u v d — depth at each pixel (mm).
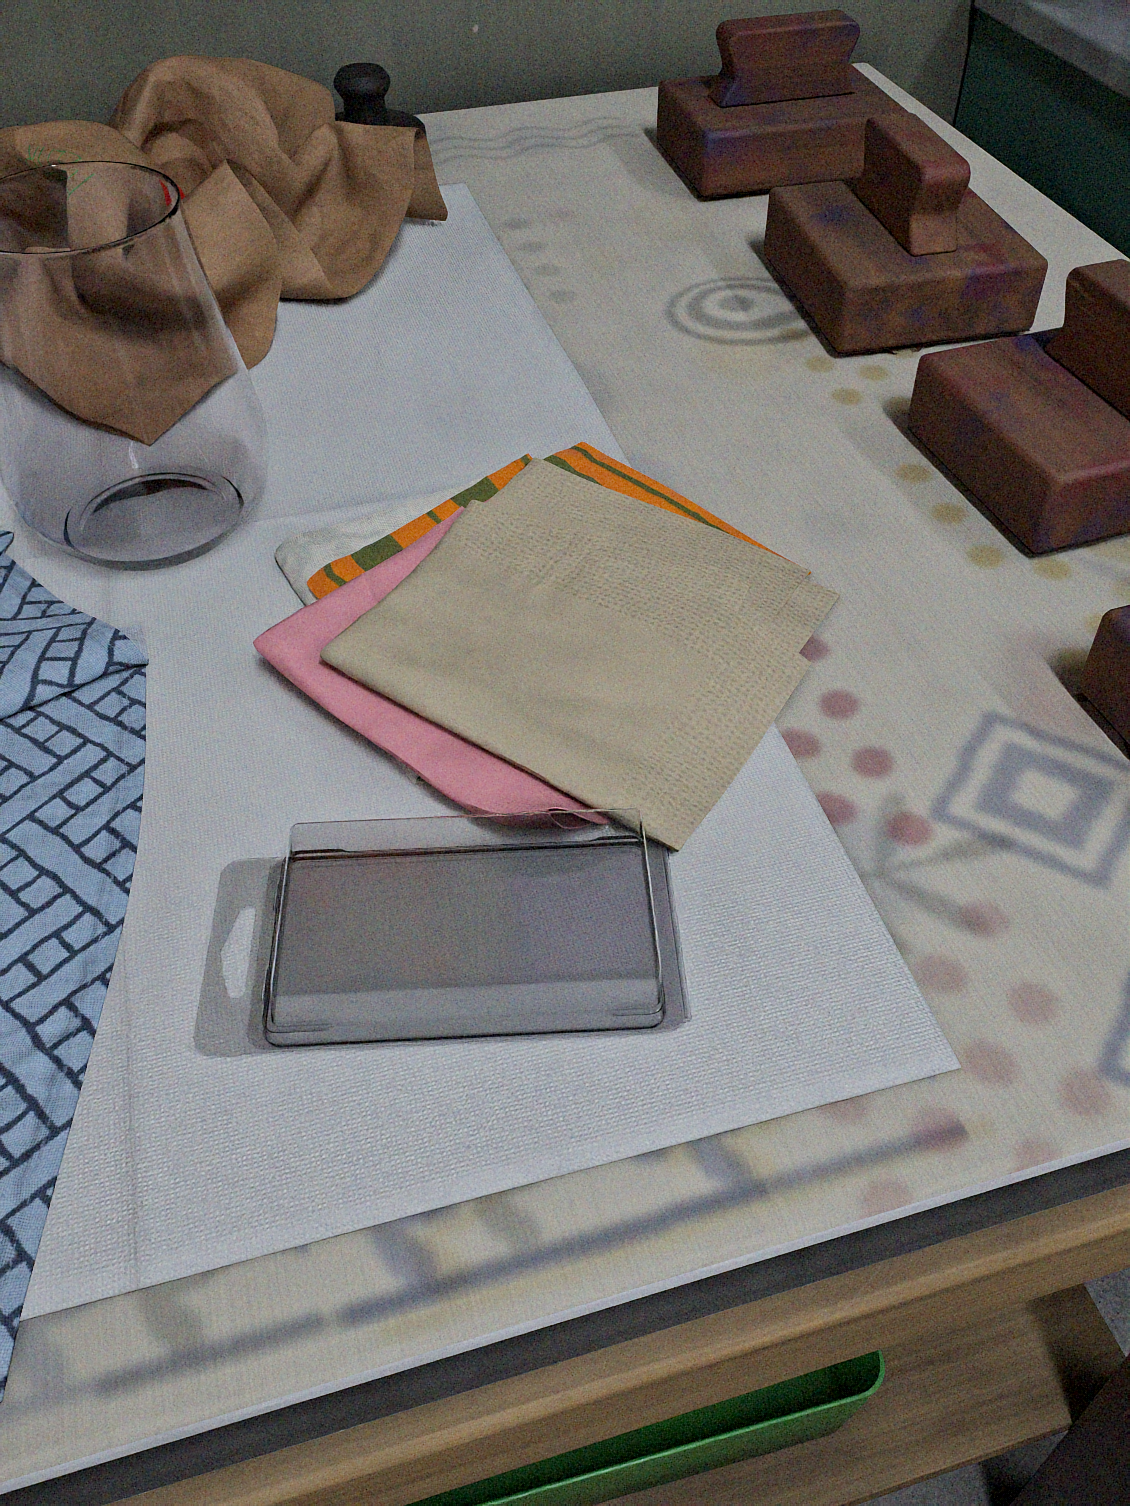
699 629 422
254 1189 304
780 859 372
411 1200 302
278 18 737
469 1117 316
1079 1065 327
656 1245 295
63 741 406
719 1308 301
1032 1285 331
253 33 738
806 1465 810
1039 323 592
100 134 543
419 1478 297
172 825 383
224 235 539
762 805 386
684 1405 317
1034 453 454
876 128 572
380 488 503
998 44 831
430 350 577
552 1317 287
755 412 541
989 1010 338
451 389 553
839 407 544
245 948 352
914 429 519
